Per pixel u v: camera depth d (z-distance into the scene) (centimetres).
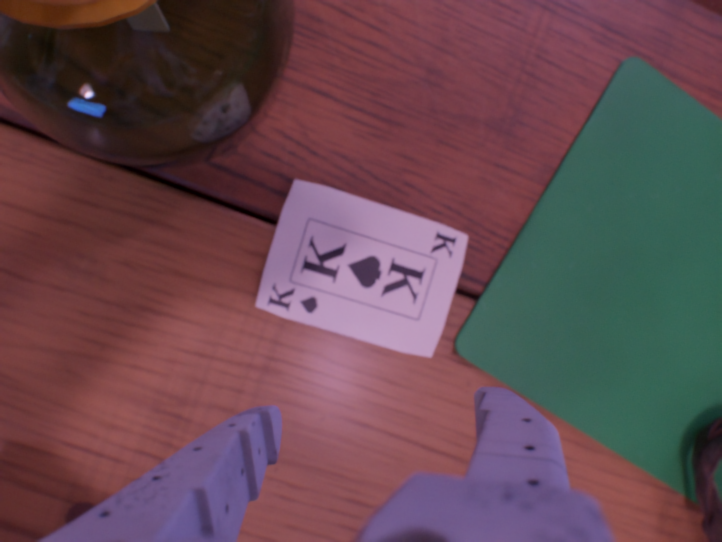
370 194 25.1
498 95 25.8
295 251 24.6
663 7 26.8
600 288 26.4
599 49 26.4
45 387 23.6
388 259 25.2
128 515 7.2
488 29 25.7
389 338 25.3
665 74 26.9
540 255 26.0
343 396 25.2
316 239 24.8
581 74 26.3
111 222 23.8
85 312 23.7
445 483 5.2
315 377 25.0
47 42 23.2
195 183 24.1
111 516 7.2
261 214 24.8
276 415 11.3
